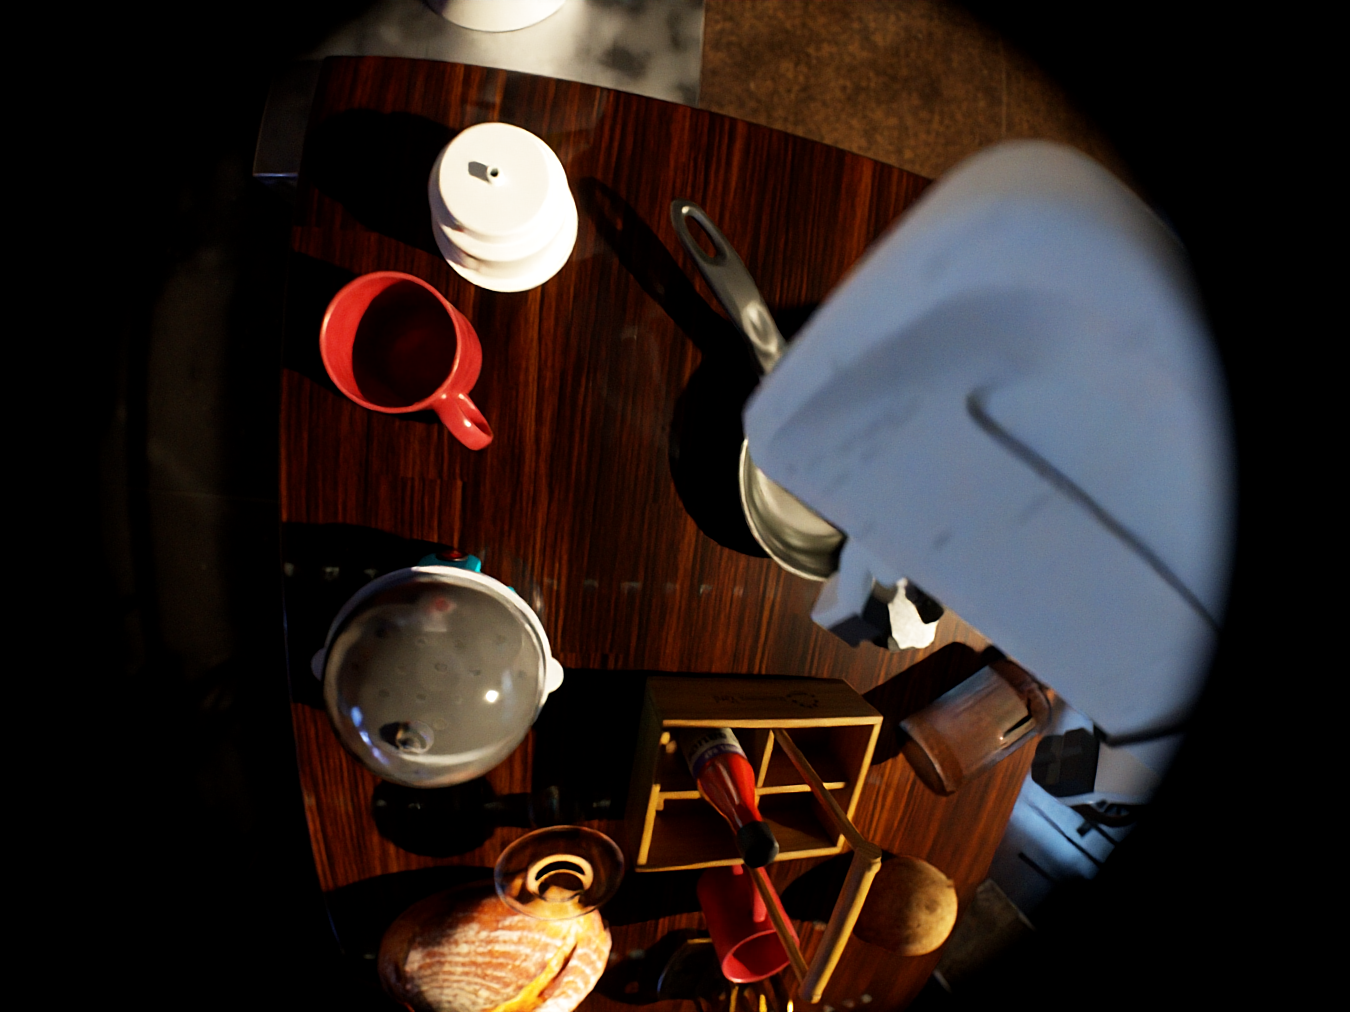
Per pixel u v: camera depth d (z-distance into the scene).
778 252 0.416
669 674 0.466
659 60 0.420
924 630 0.494
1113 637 0.082
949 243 0.057
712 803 0.371
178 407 1.077
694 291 0.407
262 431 1.135
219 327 1.069
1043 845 2.140
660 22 0.413
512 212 0.297
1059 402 0.068
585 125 0.365
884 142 1.332
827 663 0.502
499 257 0.320
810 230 0.418
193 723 1.208
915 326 0.066
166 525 1.115
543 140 0.361
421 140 0.343
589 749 0.463
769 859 0.323
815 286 0.428
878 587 0.140
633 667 0.457
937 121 1.353
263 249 1.061
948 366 0.071
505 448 0.398
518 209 0.298
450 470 0.392
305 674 0.394
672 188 0.388
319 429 0.365
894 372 0.075
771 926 0.438
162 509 1.106
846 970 0.622
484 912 0.415
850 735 0.473
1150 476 0.066
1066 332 0.058
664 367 0.413
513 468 0.402
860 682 0.516
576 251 0.382
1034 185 0.050
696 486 0.438
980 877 0.644
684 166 0.387
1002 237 0.052
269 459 1.150
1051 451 0.073
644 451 0.422
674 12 0.413
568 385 0.399
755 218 0.406
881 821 0.567
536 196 0.299
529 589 0.423
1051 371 0.066
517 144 0.290
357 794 0.422
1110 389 0.060
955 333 0.065
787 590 0.476
